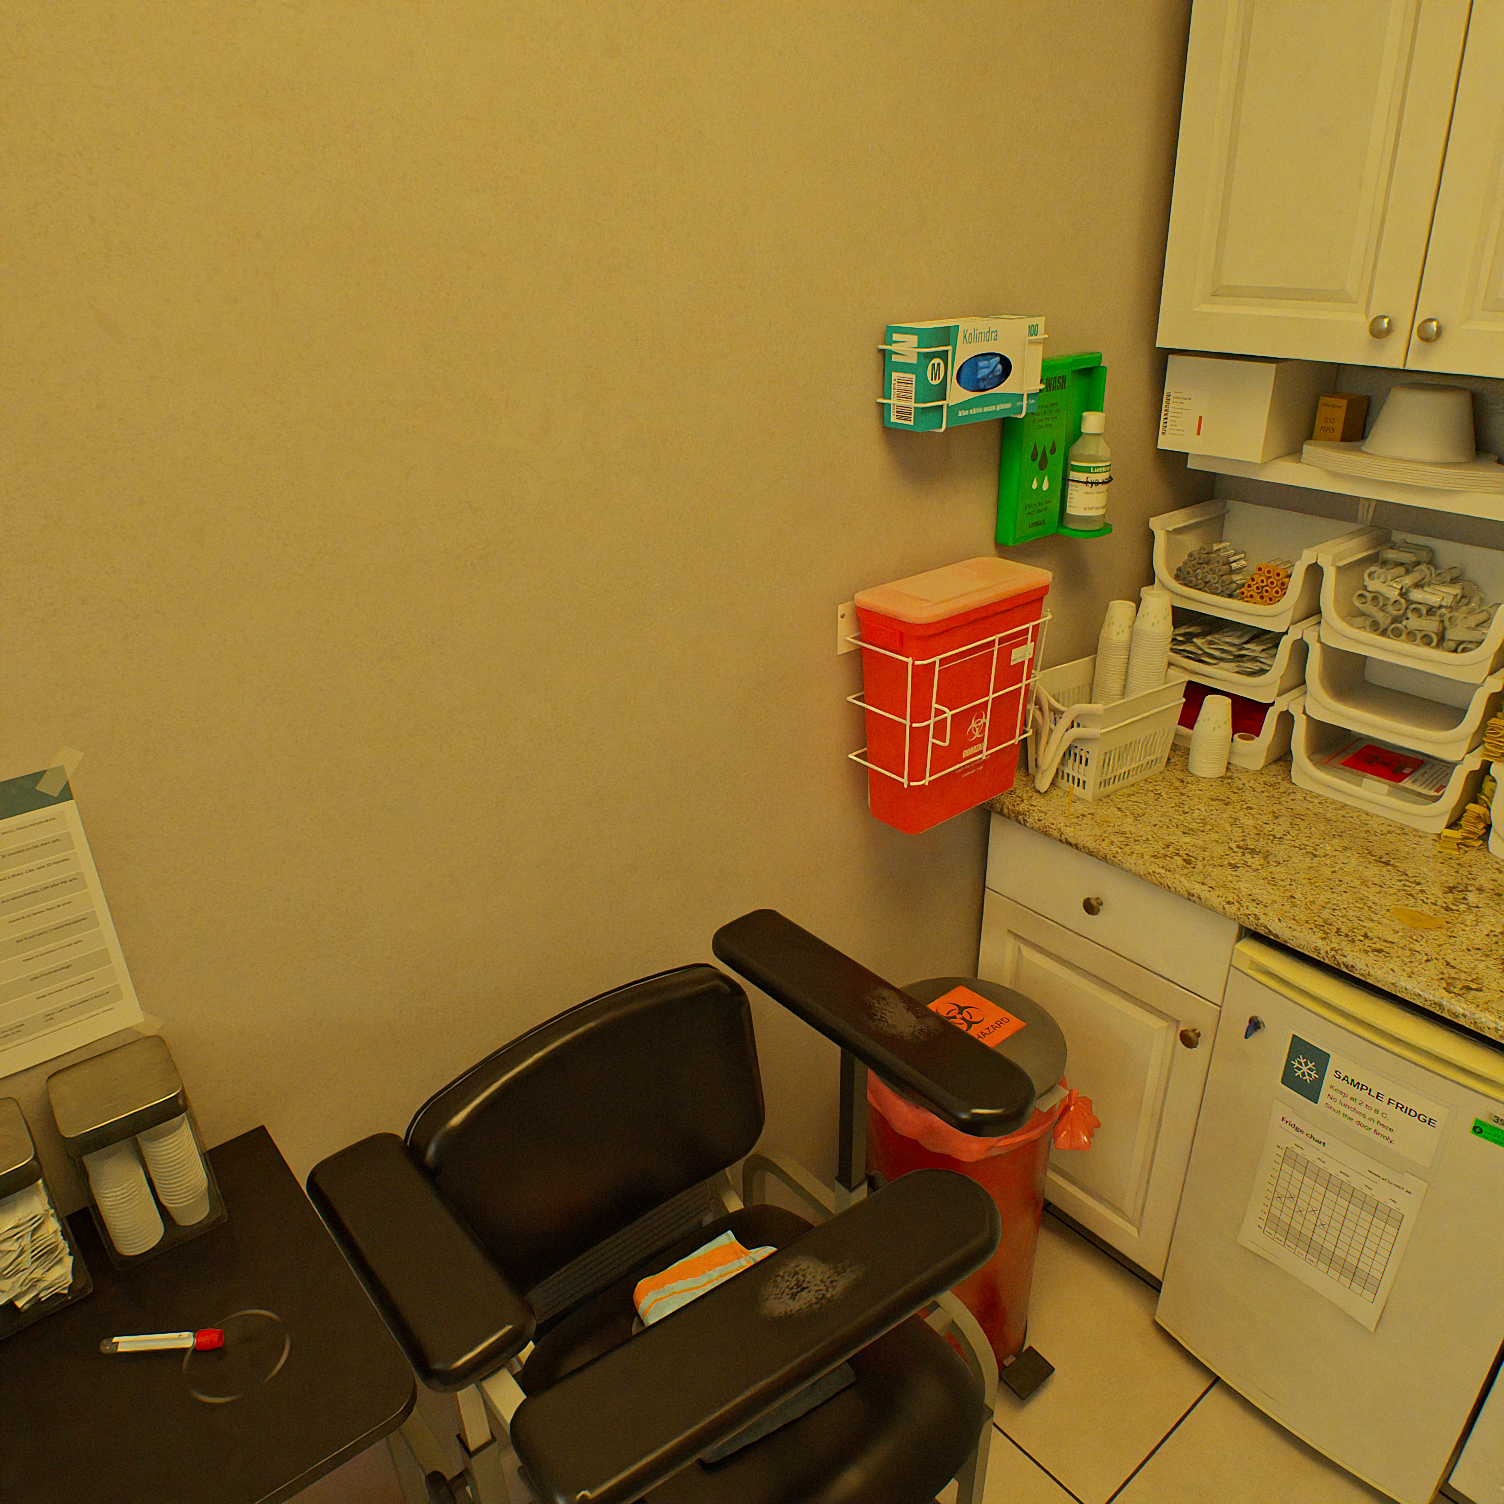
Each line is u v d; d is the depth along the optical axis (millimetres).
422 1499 1457
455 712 1196
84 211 840
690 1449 878
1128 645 1859
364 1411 902
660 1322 977
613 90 1082
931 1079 1188
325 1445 875
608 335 1167
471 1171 1196
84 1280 1017
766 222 1247
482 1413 1117
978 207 1450
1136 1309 1991
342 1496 1460
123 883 1026
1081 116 1520
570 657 1268
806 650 1510
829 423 1405
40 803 957
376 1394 916
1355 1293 1557
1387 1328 1537
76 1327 972
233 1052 1153
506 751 1253
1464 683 1806
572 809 1340
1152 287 1750
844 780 1649
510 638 1210
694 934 1548
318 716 1098
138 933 1049
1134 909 1720
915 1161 1650
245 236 918
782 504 1399
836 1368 1230
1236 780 1883
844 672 1573
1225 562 1881
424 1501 1460
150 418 917
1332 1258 1572
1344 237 1479
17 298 830
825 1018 1292
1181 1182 1806
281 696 1067
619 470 1230
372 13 923
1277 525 1978
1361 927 1488
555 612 1236
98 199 843
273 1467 859
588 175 1095
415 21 946
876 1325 976
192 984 1101
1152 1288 2029
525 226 1071
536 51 1021
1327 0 1404
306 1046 1208
